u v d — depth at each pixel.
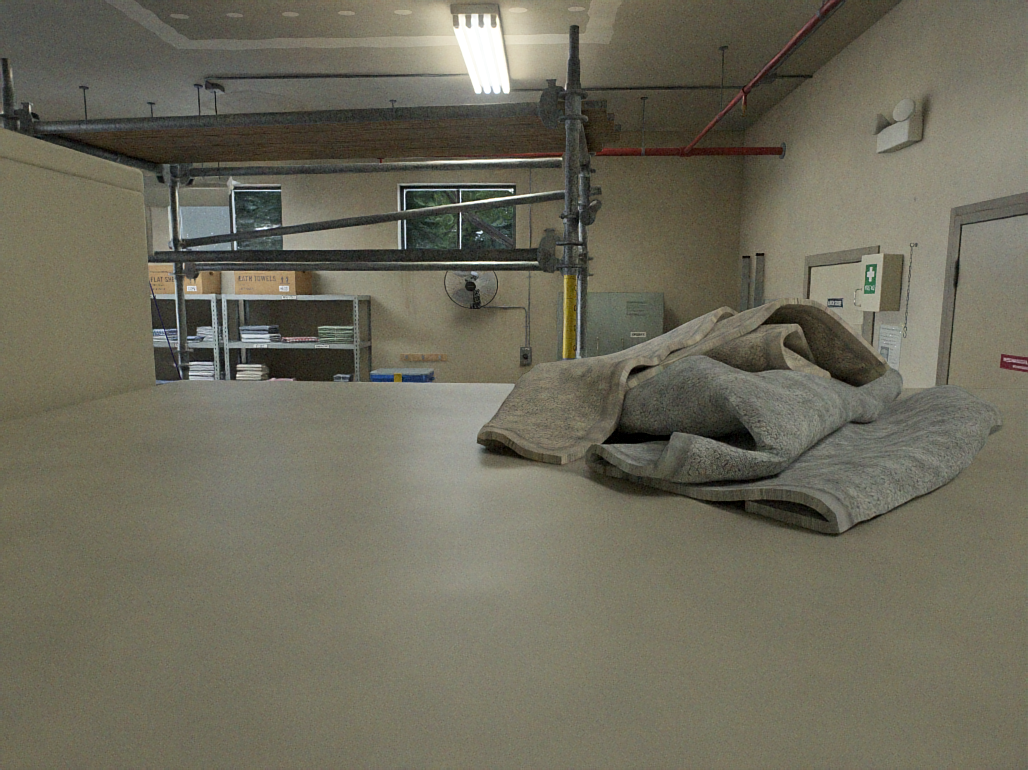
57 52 4.117
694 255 6.143
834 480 0.247
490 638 0.158
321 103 5.199
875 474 0.256
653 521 0.240
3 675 0.142
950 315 2.897
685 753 0.118
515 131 3.059
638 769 0.114
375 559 0.204
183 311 4.103
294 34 3.809
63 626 0.163
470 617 0.168
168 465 0.314
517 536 0.224
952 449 0.292
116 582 0.187
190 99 5.106
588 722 0.127
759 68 4.353
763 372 0.343
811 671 0.144
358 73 4.486
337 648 0.153
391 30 3.745
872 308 3.410
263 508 0.252
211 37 3.859
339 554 0.208
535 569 0.197
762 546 0.216
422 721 0.127
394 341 6.398
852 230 3.861
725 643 0.156
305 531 0.228
